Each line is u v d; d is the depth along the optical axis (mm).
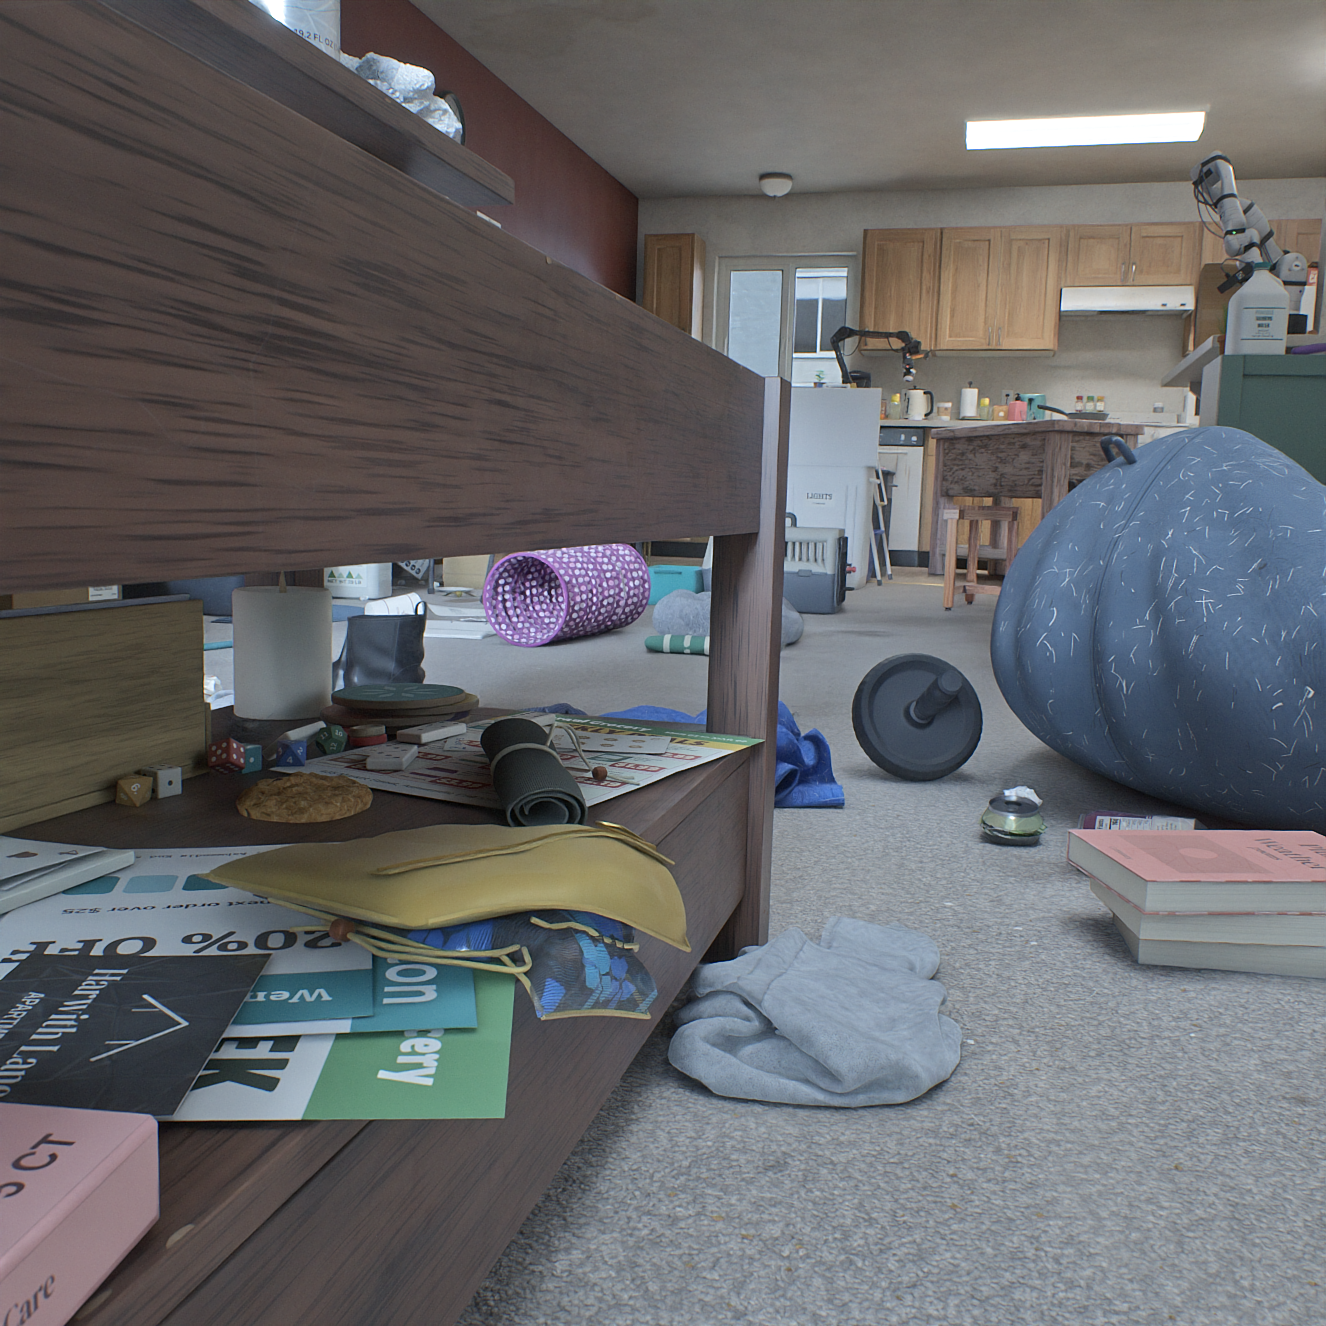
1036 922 1142
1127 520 1493
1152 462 1537
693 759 858
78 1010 410
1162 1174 711
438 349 400
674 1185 684
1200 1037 900
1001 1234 647
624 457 603
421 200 383
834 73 6118
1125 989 987
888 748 1710
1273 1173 716
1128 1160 725
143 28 259
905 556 8078
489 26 5645
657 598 4491
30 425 235
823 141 7263
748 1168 704
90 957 456
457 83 5882
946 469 7133
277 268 311
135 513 265
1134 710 1400
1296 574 1314
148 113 262
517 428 469
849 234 8435
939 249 8000
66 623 667
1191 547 1398
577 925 484
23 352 233
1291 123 6669
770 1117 763
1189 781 1402
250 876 493
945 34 5572
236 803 692
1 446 229
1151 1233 652
